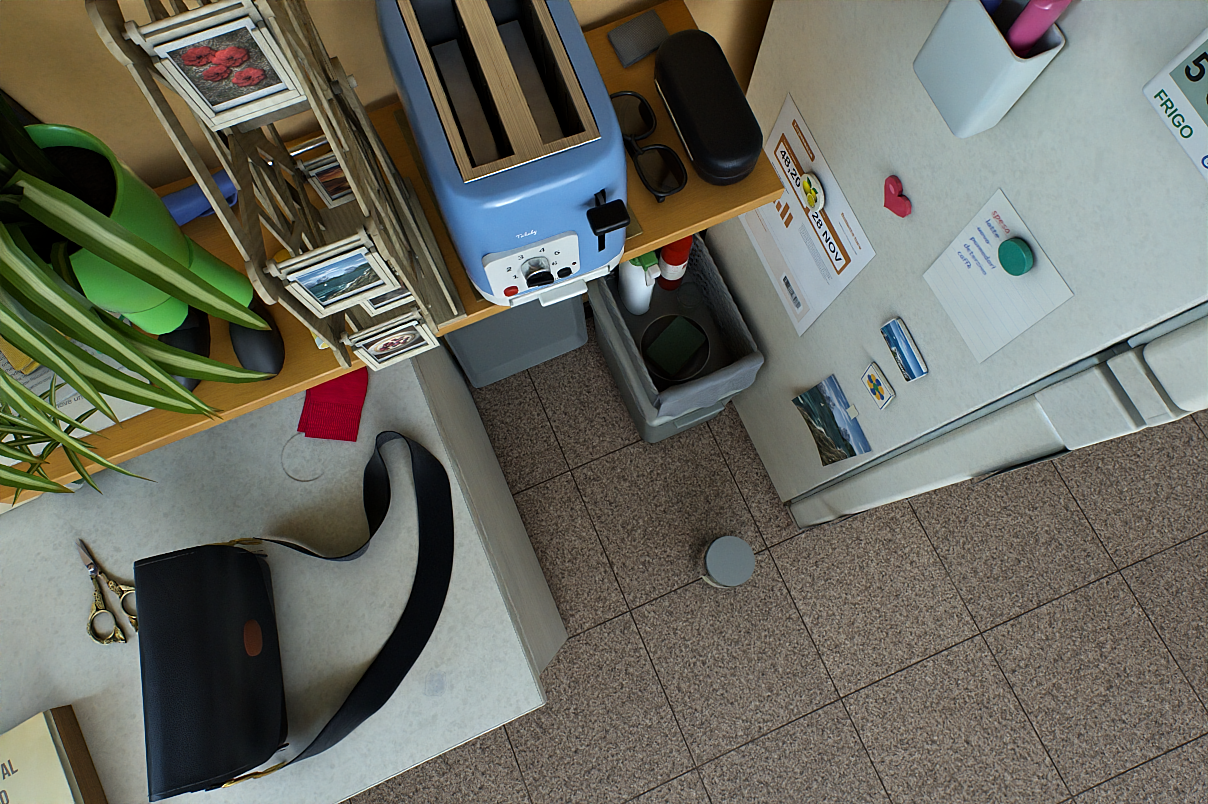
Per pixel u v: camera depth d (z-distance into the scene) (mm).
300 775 767
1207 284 469
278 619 804
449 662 793
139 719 781
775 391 1305
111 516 832
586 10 825
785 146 908
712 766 1460
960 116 552
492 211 583
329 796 762
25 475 519
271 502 835
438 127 590
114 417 513
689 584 1544
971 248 658
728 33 967
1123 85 468
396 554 820
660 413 1307
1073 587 1542
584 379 1653
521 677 789
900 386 877
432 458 841
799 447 1304
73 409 727
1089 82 489
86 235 467
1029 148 555
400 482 840
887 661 1507
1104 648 1513
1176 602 1535
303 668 792
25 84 645
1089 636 1519
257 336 717
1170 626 1524
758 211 1061
